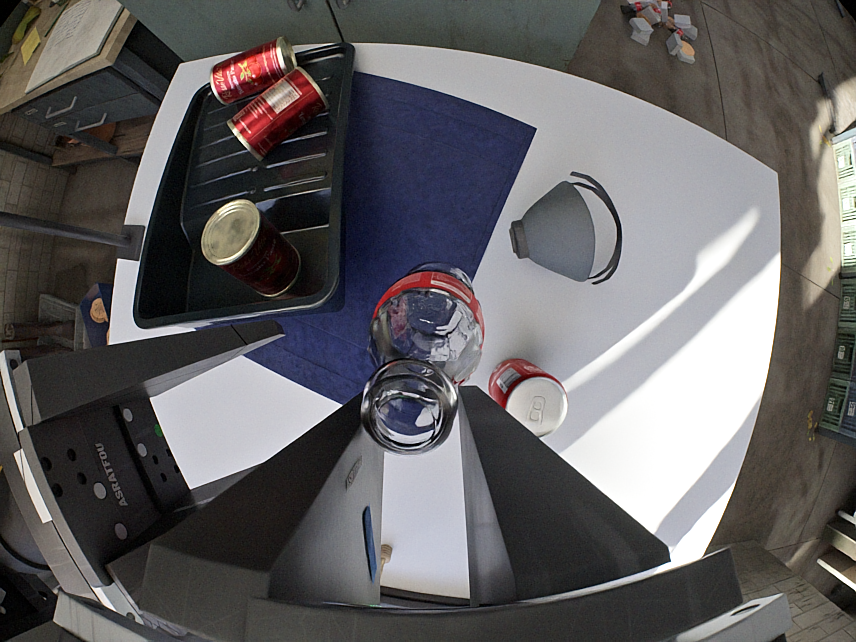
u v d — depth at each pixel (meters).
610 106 0.406
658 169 0.410
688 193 0.410
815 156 1.097
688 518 0.441
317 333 0.439
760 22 1.033
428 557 0.459
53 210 1.247
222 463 0.463
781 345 1.196
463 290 0.152
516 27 0.459
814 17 0.953
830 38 0.959
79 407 0.070
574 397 0.436
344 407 0.101
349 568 0.060
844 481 1.214
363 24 0.507
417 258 0.429
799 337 1.186
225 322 0.399
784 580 0.847
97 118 0.665
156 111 0.697
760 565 1.018
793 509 1.244
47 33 0.378
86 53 0.373
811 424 1.205
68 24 0.366
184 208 0.408
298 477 0.055
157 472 0.108
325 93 0.404
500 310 0.433
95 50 0.372
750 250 0.409
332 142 0.400
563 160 0.416
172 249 0.393
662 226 0.416
